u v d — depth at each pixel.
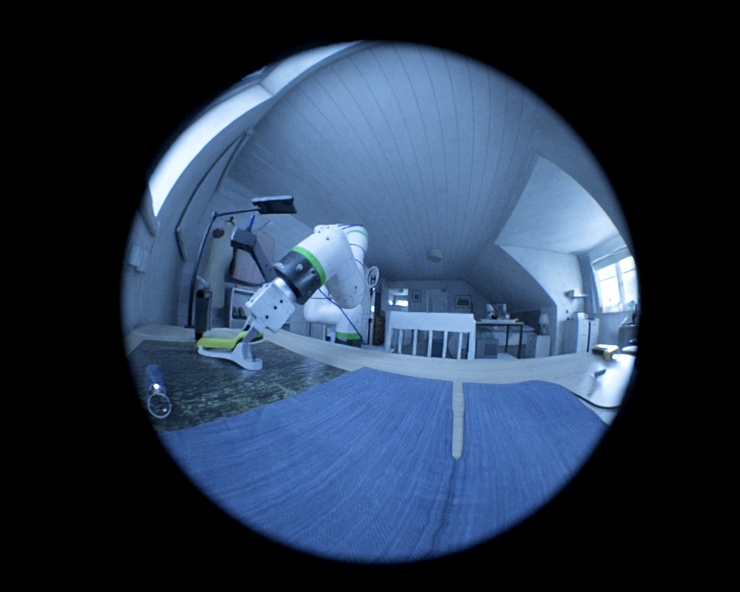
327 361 0.303
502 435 0.068
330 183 1.308
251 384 0.131
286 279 0.218
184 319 0.588
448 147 0.745
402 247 2.973
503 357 1.805
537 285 1.699
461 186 1.176
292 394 0.143
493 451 0.055
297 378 0.190
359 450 0.077
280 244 1.737
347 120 0.565
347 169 1.123
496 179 0.900
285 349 0.331
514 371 0.211
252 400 0.102
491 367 0.261
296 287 0.222
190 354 0.112
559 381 0.107
